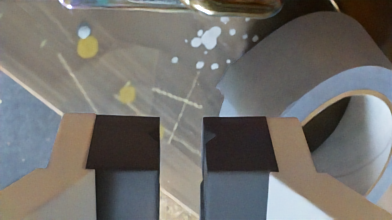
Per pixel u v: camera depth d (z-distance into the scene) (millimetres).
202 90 382
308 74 352
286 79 355
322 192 83
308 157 91
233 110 379
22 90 1438
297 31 372
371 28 411
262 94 357
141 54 353
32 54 327
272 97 353
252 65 370
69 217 83
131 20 340
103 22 334
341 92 356
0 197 79
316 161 440
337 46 362
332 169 432
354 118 429
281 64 362
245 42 378
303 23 375
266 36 382
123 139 93
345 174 425
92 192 86
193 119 391
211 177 88
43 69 334
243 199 89
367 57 360
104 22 334
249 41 379
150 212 89
